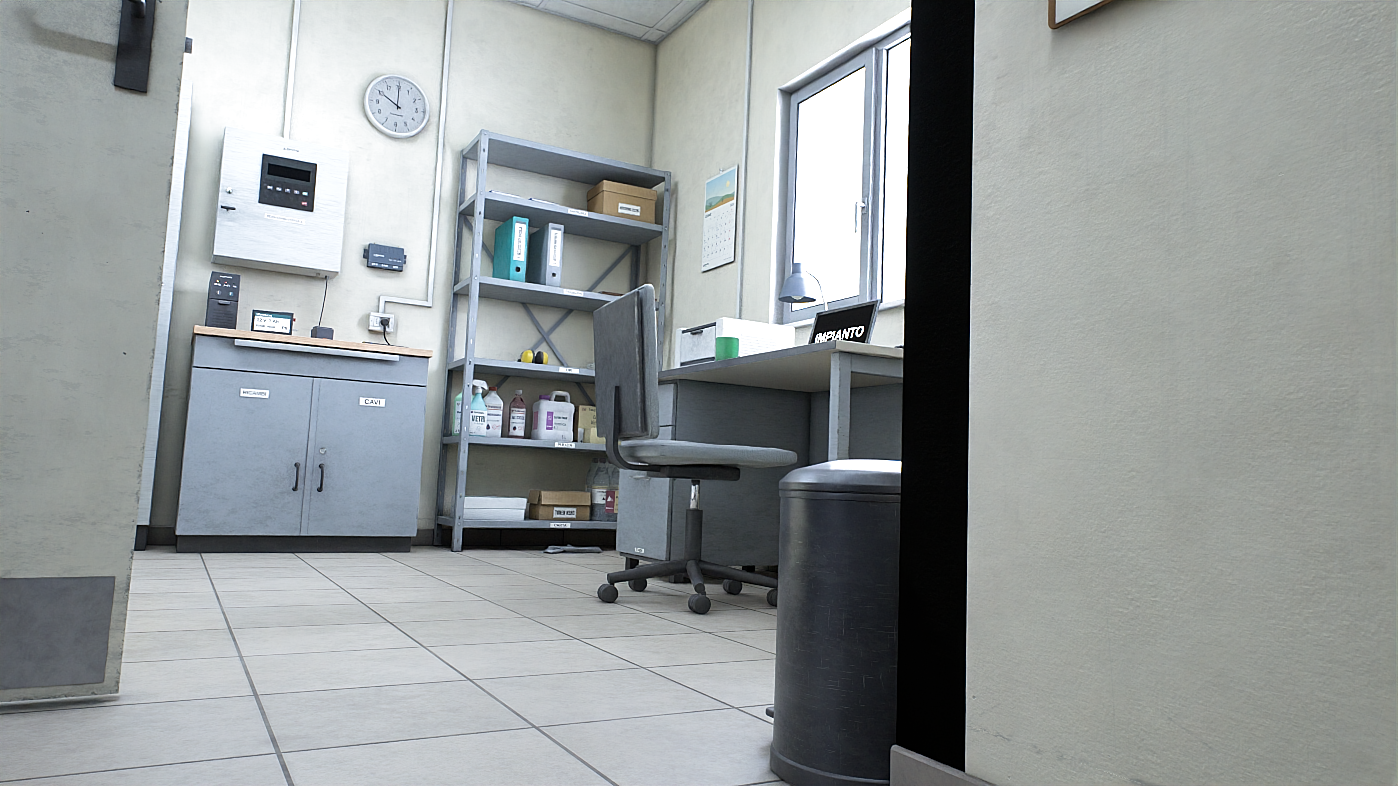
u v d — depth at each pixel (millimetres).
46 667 1334
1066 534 839
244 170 4029
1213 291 740
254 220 4035
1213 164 750
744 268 4263
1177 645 741
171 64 1465
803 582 1129
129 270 1418
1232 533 711
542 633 2109
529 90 4905
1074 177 866
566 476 4861
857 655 1079
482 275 4712
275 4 4318
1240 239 725
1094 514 816
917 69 1069
